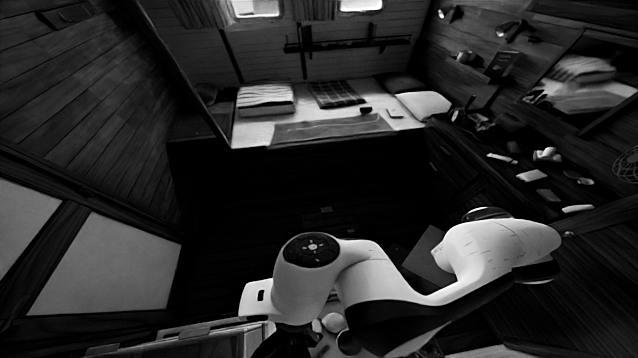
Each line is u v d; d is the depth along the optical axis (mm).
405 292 254
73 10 1160
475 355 1204
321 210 2085
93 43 1264
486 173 1243
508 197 1166
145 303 1224
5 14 868
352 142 1796
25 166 822
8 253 732
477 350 1278
